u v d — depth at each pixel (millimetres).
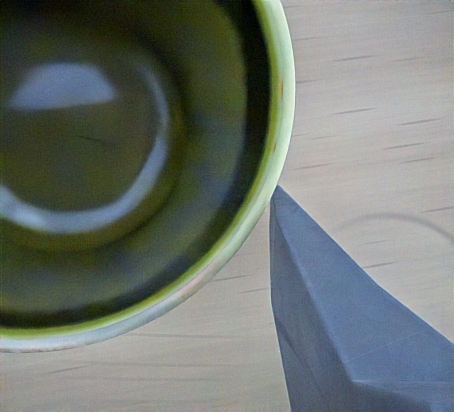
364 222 178
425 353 77
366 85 181
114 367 169
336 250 100
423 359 76
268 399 172
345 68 180
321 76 179
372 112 180
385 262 178
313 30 180
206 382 171
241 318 173
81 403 167
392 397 60
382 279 178
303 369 97
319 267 95
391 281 178
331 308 85
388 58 182
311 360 91
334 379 79
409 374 73
